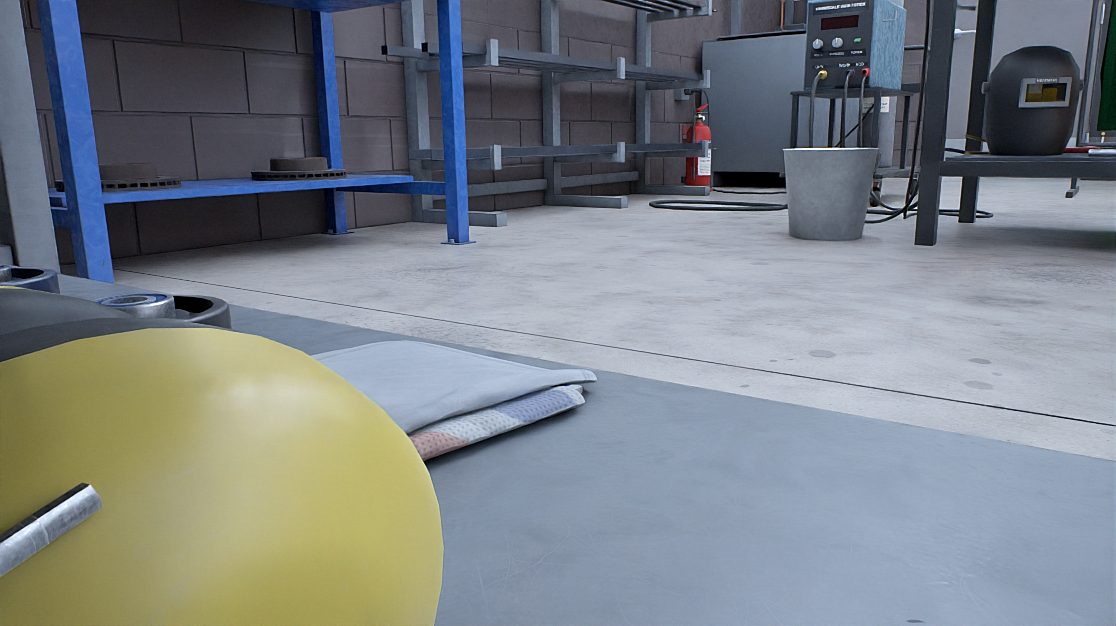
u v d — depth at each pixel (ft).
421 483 0.388
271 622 0.290
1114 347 3.919
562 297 5.365
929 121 7.383
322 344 1.404
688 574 0.647
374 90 9.817
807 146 15.653
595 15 13.553
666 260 6.921
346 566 0.321
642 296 5.359
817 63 11.673
